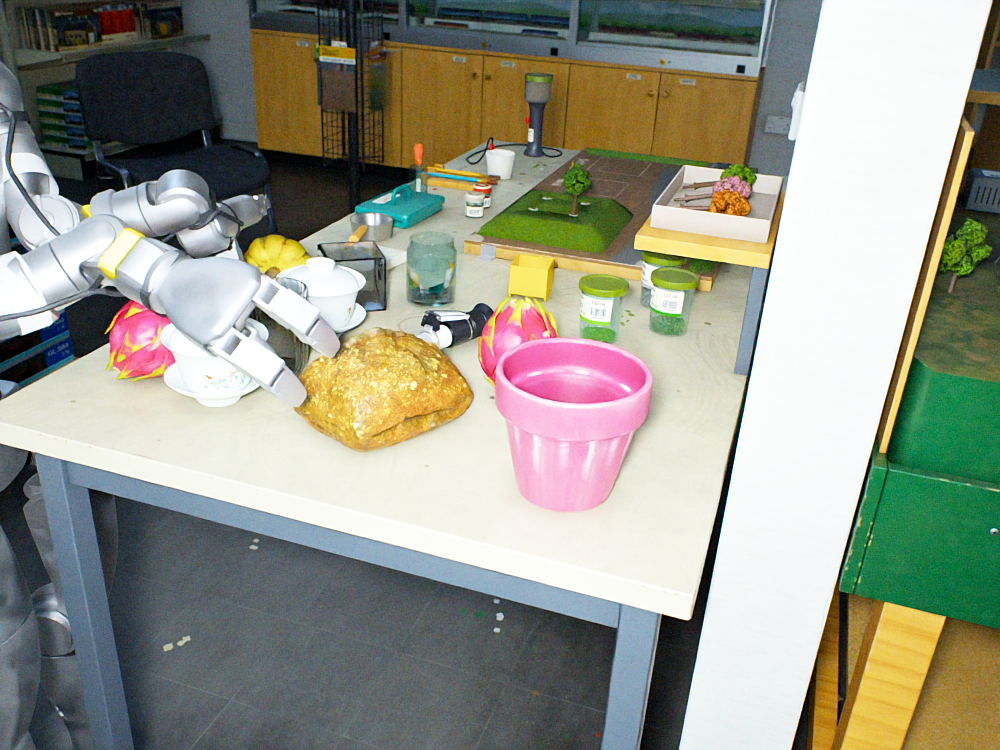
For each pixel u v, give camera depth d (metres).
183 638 1.801
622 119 4.527
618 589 0.770
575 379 0.897
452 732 1.625
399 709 1.666
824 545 0.913
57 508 1.013
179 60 3.391
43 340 2.477
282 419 0.976
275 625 1.847
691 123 4.428
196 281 0.813
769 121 4.681
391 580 1.991
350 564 2.033
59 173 4.771
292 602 1.911
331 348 0.862
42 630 1.288
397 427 0.929
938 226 0.783
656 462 0.935
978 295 0.998
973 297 0.990
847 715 1.058
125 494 0.980
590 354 0.889
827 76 0.740
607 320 1.175
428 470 0.899
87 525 1.043
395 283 1.359
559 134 4.662
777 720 1.021
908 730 1.422
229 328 0.797
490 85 4.675
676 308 1.209
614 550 0.798
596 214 1.543
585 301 1.175
